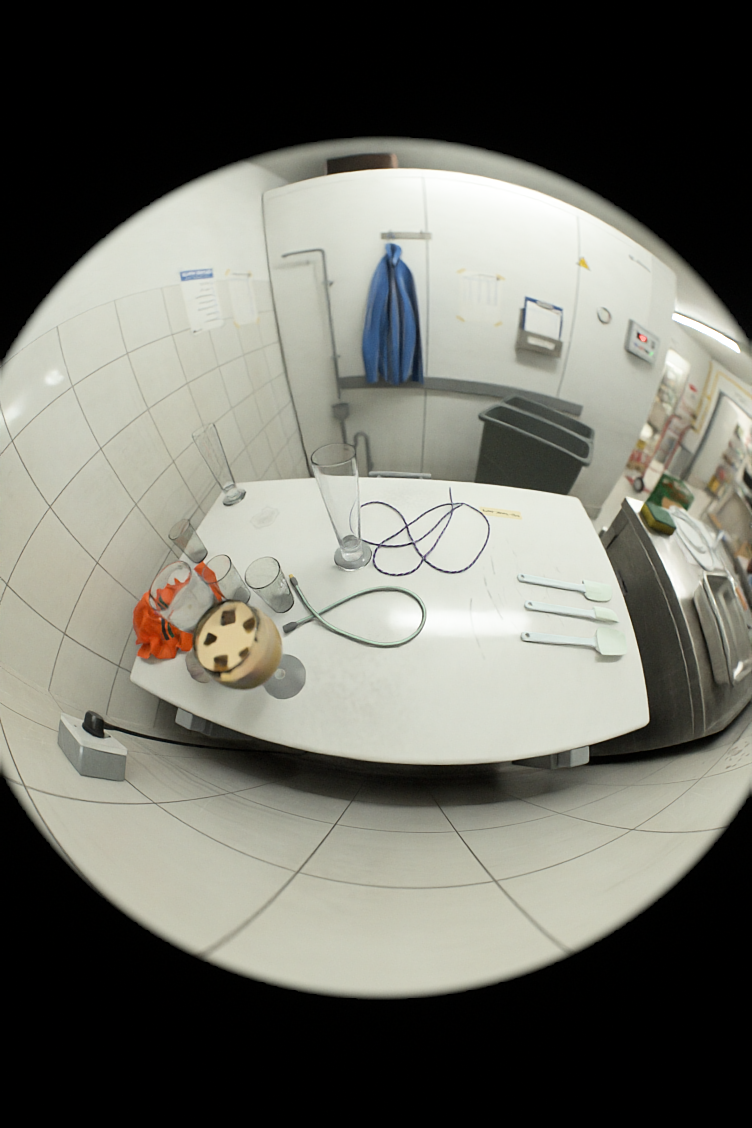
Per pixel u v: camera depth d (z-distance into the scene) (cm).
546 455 86.3
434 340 101.7
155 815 12.3
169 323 37.6
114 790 11.2
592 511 173.4
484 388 118.3
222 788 31.5
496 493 65.3
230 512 65.8
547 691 36.0
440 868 15.9
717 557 43.1
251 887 8.1
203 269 33.9
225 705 36.7
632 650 37.2
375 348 100.4
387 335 97.8
